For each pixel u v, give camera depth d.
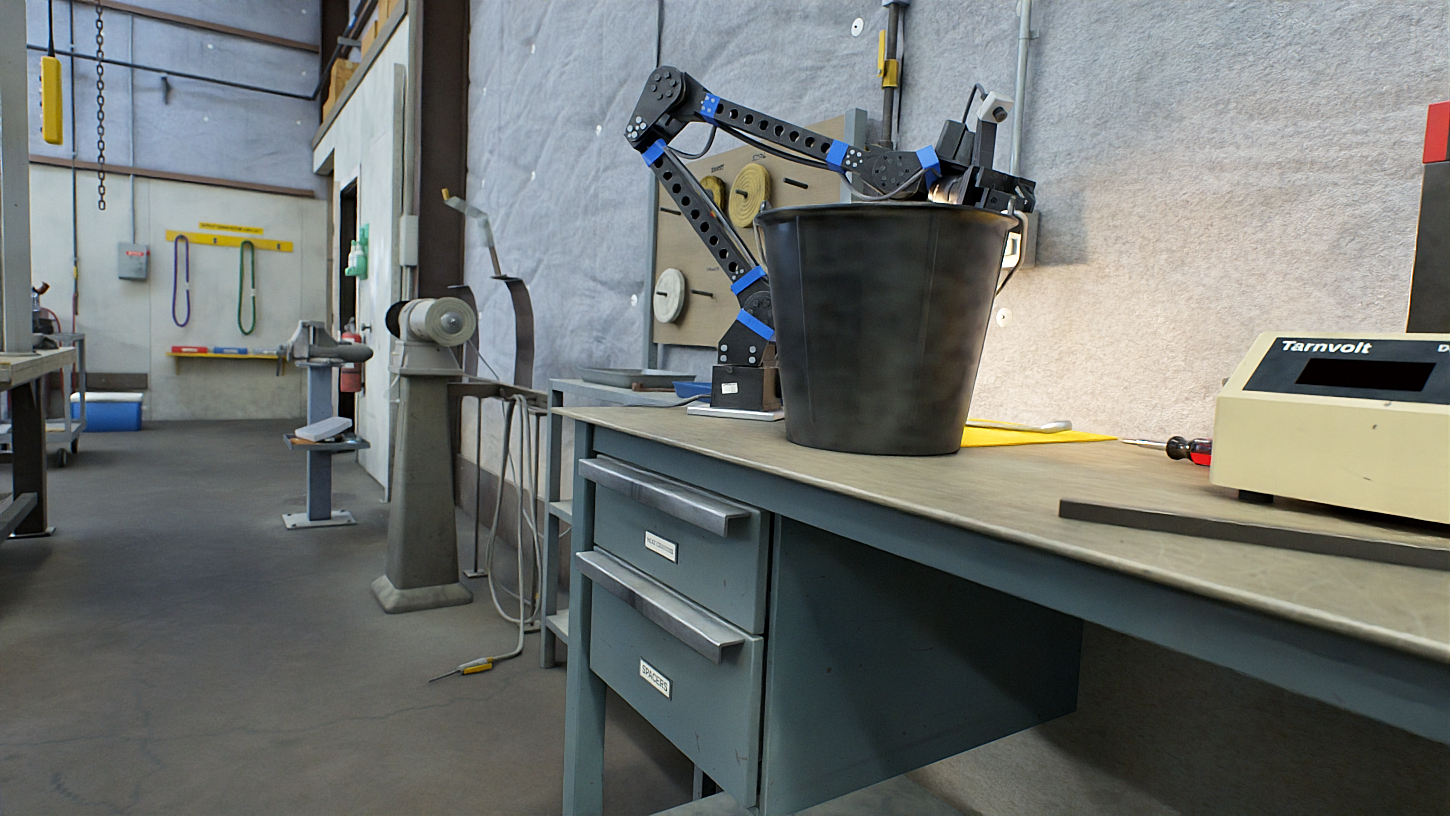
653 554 1.061
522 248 3.665
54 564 3.153
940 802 1.470
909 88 1.667
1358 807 1.026
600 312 2.953
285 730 1.967
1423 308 0.702
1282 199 1.091
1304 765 1.072
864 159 1.187
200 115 7.498
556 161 3.302
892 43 1.654
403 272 4.455
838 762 0.938
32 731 1.905
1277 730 1.100
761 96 2.089
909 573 0.976
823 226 0.852
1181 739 1.203
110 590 2.891
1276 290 1.100
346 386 5.445
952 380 0.890
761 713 0.903
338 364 3.950
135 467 5.197
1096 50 1.319
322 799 1.691
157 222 7.374
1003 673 1.097
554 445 2.356
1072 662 1.187
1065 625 1.168
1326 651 0.425
